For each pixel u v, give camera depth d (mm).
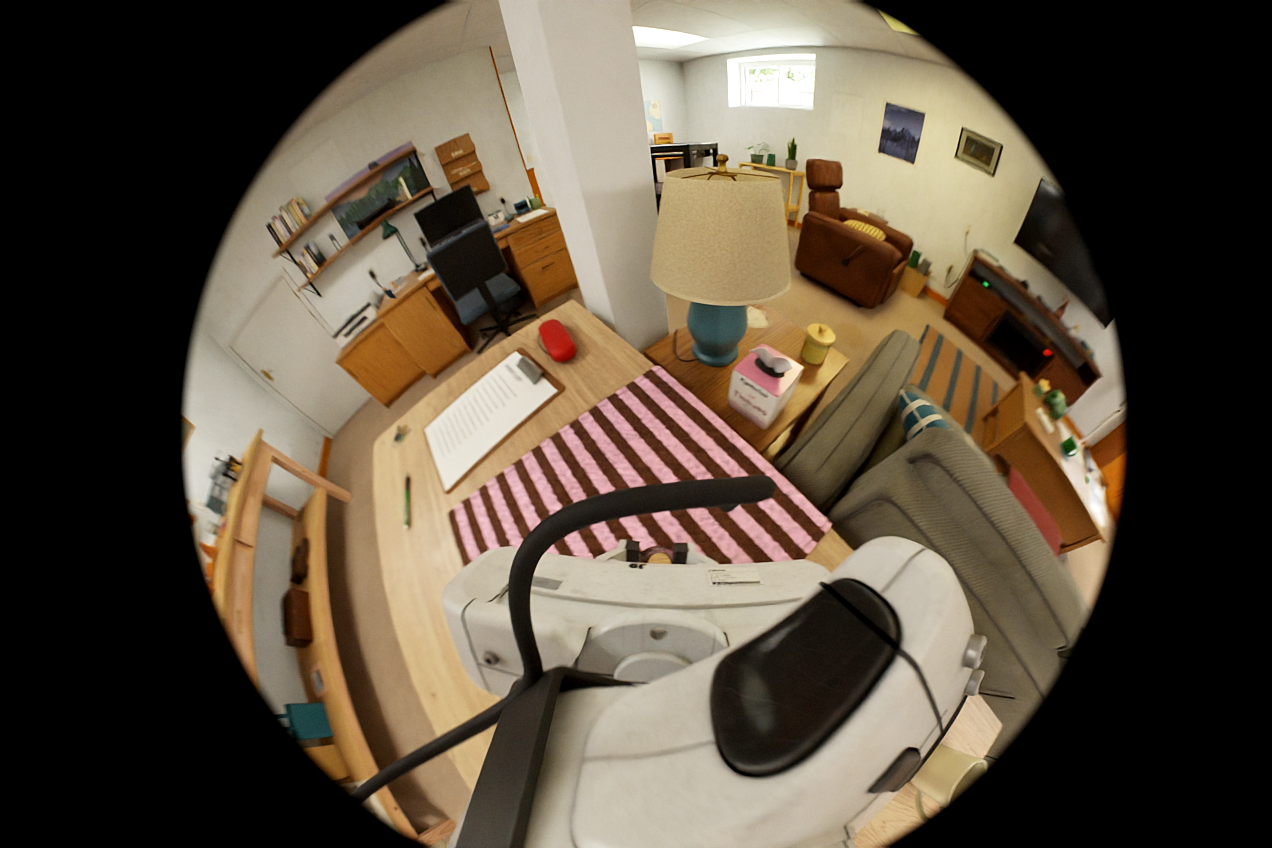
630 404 482
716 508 370
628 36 180
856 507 380
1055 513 467
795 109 1546
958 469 239
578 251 583
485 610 76
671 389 488
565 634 76
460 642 73
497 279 1679
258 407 827
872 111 1024
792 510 352
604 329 615
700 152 1438
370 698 590
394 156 789
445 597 79
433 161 1096
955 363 1353
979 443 1010
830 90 1120
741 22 653
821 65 932
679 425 448
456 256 1125
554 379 541
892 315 1680
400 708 606
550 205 2639
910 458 313
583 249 555
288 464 804
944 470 256
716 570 134
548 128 316
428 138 932
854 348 1505
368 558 1066
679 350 762
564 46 164
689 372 713
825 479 500
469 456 463
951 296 1542
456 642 75
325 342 1297
